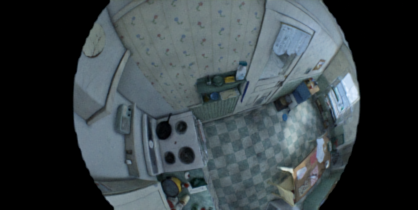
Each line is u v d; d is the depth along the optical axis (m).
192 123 1.299
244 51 0.781
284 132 2.058
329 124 1.752
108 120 0.455
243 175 1.707
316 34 0.547
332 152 0.825
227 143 2.023
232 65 0.909
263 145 1.968
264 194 1.436
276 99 2.374
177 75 0.816
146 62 0.576
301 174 0.967
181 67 0.755
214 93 1.215
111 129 0.470
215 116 2.066
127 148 0.578
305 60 1.076
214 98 1.203
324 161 0.926
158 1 0.261
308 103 2.380
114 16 0.150
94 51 0.116
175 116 1.339
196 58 0.726
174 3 0.314
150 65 0.615
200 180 0.955
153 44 0.487
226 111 1.981
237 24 0.538
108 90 0.265
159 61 0.623
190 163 1.073
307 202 0.767
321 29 0.455
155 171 0.827
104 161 0.259
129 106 0.755
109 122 0.463
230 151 1.948
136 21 0.292
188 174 0.968
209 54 0.728
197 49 0.655
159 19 0.363
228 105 1.736
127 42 0.365
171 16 0.379
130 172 0.484
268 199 1.348
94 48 0.109
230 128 2.160
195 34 0.543
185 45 0.593
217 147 1.990
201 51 0.681
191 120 1.316
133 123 0.683
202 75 0.920
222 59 0.811
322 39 0.613
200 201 0.839
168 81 0.839
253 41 0.696
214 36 0.595
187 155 1.119
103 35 0.143
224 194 1.524
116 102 0.605
